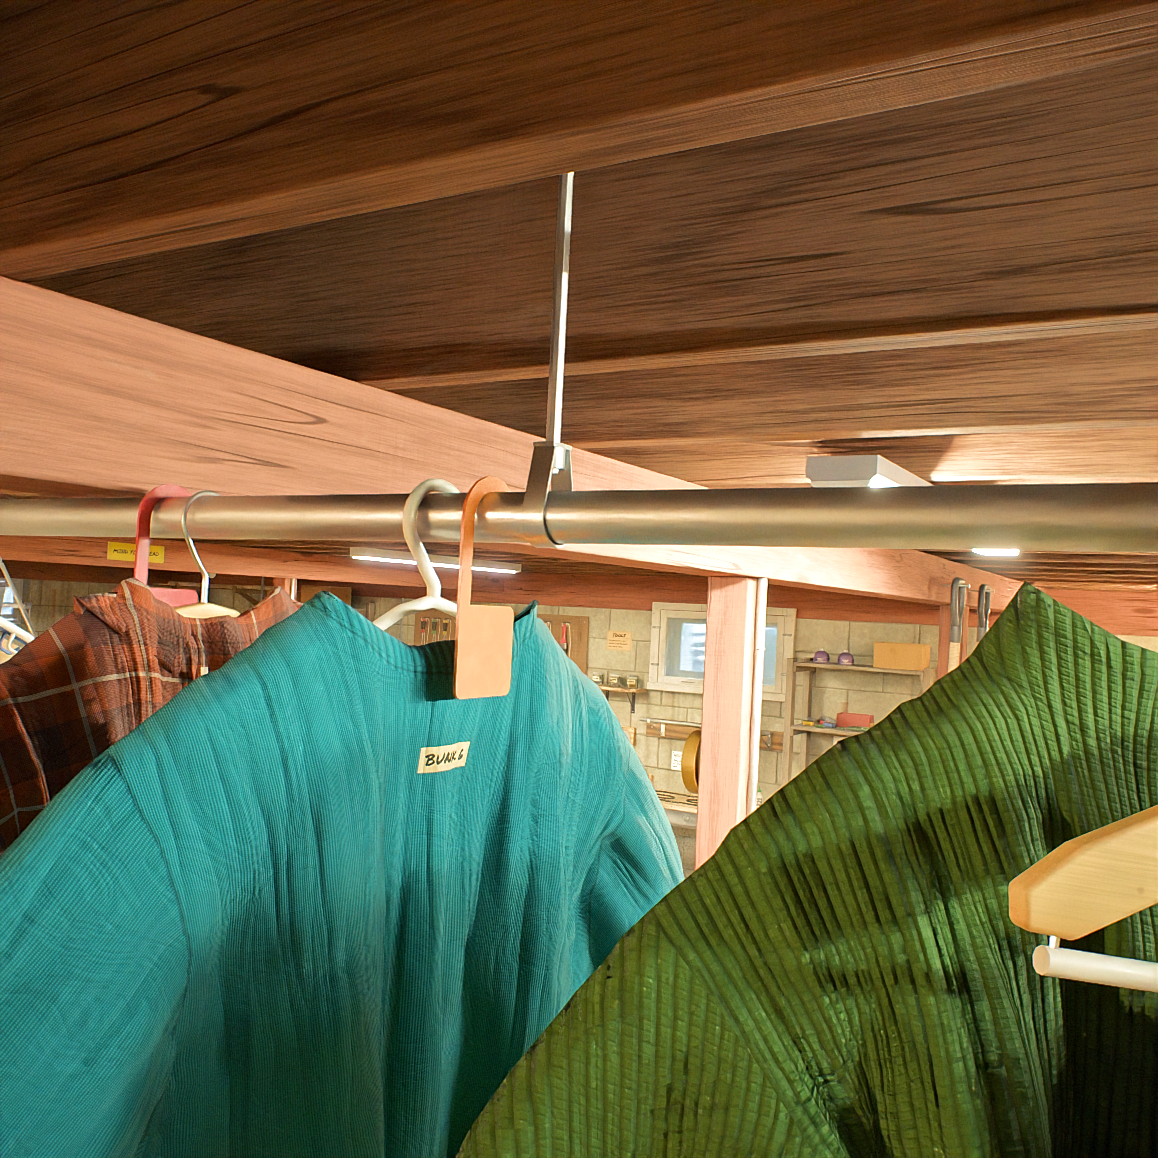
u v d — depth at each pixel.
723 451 1.760
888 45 0.414
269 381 0.989
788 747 5.990
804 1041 0.416
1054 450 1.500
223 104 0.612
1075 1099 0.439
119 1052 0.510
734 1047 0.413
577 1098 0.423
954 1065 0.399
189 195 0.624
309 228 1.141
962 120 0.794
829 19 0.427
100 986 0.511
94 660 0.718
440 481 0.715
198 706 0.565
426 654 0.685
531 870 0.756
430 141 0.531
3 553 4.385
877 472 1.398
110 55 0.669
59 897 0.506
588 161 0.524
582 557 1.631
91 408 0.833
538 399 1.467
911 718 0.448
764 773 6.454
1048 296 0.758
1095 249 0.743
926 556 3.287
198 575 9.156
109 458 0.848
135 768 0.537
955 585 3.402
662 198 0.922
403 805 0.682
